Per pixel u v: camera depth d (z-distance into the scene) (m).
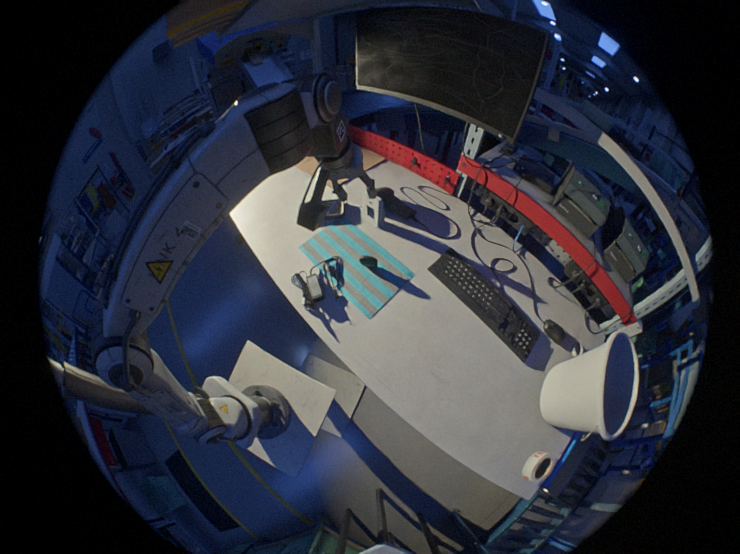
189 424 0.162
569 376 0.353
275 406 0.458
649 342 0.477
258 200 0.807
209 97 1.096
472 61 0.253
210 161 0.077
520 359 0.503
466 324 0.569
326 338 0.545
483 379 0.491
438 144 2.379
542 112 2.798
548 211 0.547
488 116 0.343
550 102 0.235
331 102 0.120
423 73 0.354
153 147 4.258
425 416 0.450
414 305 0.596
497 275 0.649
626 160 0.155
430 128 1.113
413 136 1.253
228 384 0.380
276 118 0.085
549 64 0.680
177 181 0.068
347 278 0.631
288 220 0.744
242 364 0.551
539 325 0.561
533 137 0.690
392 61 0.369
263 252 0.674
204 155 0.072
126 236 0.060
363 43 0.352
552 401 0.375
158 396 0.107
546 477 0.287
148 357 0.087
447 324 0.569
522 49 0.152
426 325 0.568
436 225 0.743
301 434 0.465
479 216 0.779
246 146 0.087
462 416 0.444
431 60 0.309
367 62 0.410
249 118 0.077
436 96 0.390
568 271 0.584
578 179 0.435
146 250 0.068
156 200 0.067
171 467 0.627
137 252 0.063
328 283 0.623
